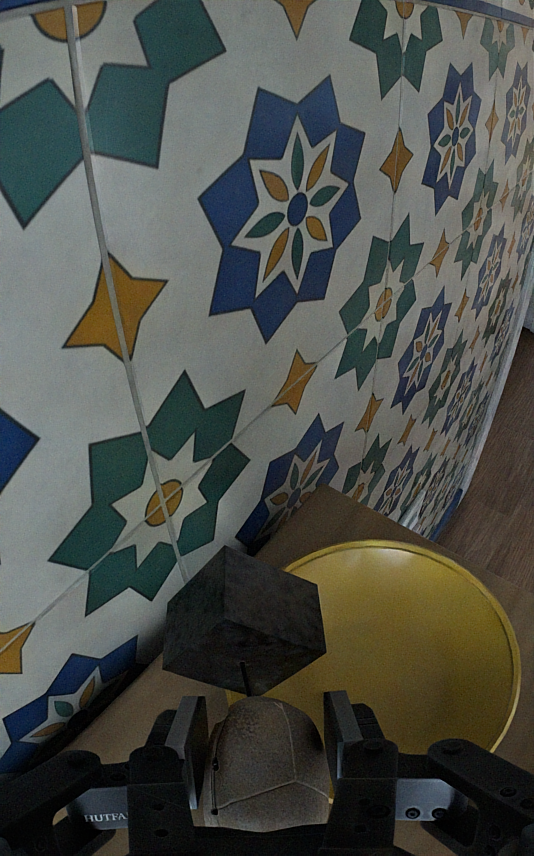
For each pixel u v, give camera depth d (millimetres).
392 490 606
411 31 230
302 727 148
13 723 205
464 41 285
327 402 341
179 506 250
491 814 80
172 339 197
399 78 242
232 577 185
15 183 118
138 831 72
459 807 97
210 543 292
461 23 271
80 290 152
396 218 311
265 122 182
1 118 105
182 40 134
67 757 103
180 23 130
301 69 182
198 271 192
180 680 254
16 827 74
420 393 526
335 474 413
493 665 227
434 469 793
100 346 169
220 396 239
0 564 168
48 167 123
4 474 156
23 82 104
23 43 97
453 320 522
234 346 232
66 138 123
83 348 163
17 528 169
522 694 235
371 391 401
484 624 243
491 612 243
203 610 183
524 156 536
